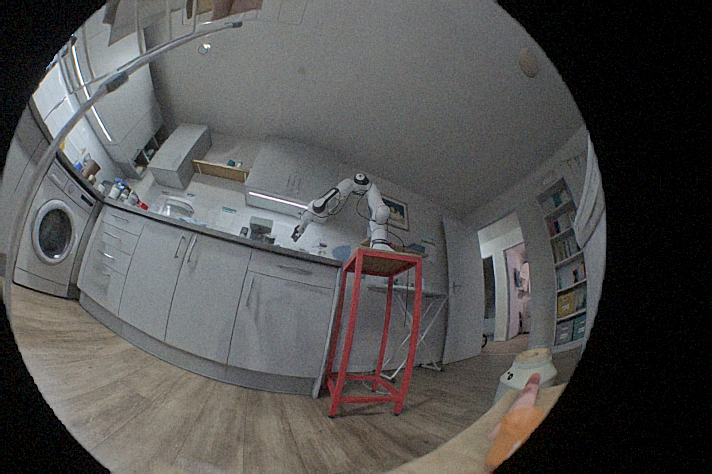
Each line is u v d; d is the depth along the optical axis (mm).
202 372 824
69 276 600
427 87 1071
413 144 1735
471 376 849
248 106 1697
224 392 702
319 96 1499
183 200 1388
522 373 209
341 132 1867
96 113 640
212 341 866
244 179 1858
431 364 1558
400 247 1843
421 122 1444
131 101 953
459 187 2048
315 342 987
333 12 670
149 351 769
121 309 758
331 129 1857
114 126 905
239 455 266
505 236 2522
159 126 1579
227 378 849
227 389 748
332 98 1494
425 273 2024
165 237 1000
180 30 710
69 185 525
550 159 662
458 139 1418
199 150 1750
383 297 1795
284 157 1729
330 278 1147
